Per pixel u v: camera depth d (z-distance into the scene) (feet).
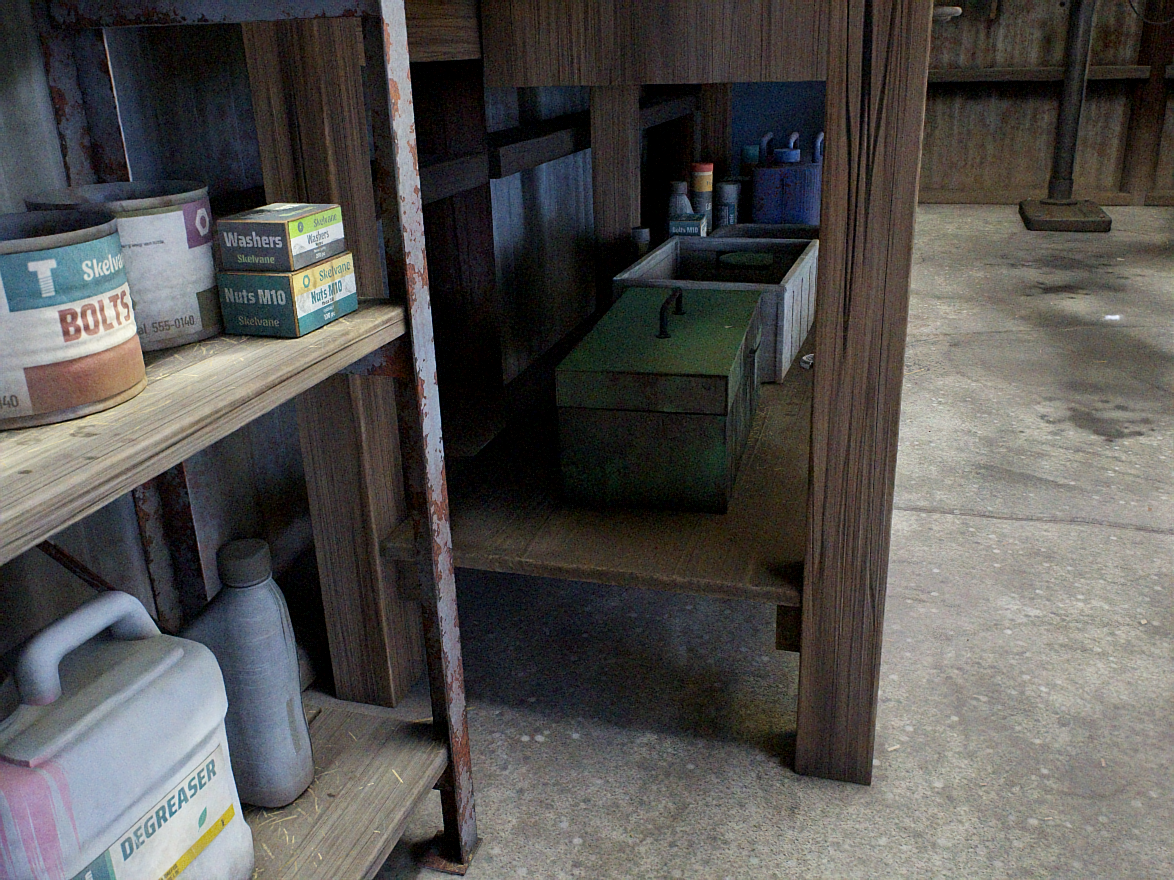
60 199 2.410
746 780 3.612
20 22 3.210
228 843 2.477
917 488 5.880
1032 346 8.437
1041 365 7.955
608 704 4.050
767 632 4.505
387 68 2.420
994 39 15.023
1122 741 3.749
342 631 3.995
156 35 3.848
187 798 2.324
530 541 3.799
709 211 8.456
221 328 2.437
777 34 4.190
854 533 3.252
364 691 4.071
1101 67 14.325
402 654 4.085
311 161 3.336
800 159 8.763
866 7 2.724
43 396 1.839
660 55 4.348
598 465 4.010
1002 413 6.986
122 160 2.835
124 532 3.826
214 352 2.278
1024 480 5.940
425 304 2.701
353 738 3.160
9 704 2.036
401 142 2.509
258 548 2.688
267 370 2.137
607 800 3.538
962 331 8.920
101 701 2.130
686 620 4.618
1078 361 8.022
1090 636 4.400
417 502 2.954
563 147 6.714
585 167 8.922
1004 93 15.249
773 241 6.445
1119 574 4.890
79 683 2.222
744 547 3.704
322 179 3.347
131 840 2.171
